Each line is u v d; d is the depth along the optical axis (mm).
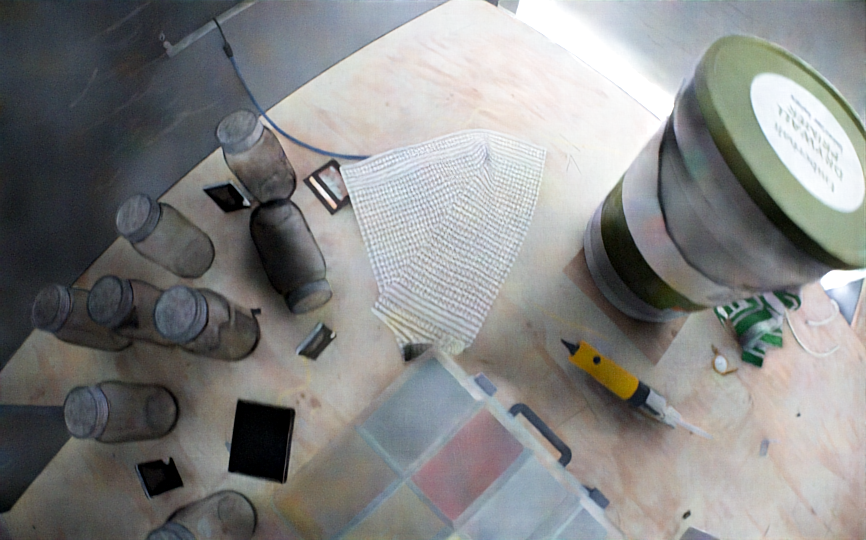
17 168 382
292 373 560
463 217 609
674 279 417
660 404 489
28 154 384
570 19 909
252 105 663
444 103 698
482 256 599
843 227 233
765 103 268
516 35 761
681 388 547
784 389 539
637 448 523
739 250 300
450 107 695
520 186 641
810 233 223
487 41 753
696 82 283
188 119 576
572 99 706
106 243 614
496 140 669
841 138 263
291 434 531
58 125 396
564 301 588
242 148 477
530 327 577
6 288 476
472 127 681
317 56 683
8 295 487
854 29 386
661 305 487
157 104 507
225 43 483
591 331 574
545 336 573
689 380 550
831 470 491
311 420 541
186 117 570
